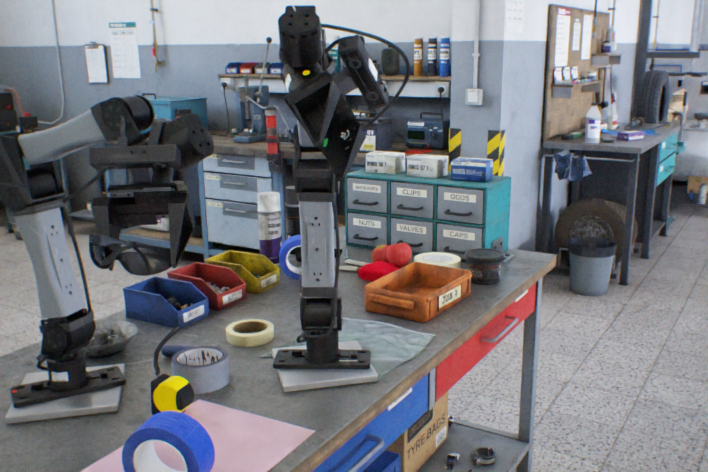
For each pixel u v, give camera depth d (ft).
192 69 17.797
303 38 3.375
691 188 22.961
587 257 14.273
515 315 6.880
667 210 18.920
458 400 10.267
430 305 5.585
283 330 5.460
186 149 3.637
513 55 13.317
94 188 20.607
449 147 13.788
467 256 6.481
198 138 3.680
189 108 16.672
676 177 25.181
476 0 12.812
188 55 17.758
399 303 5.580
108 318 5.726
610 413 9.877
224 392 4.478
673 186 24.161
